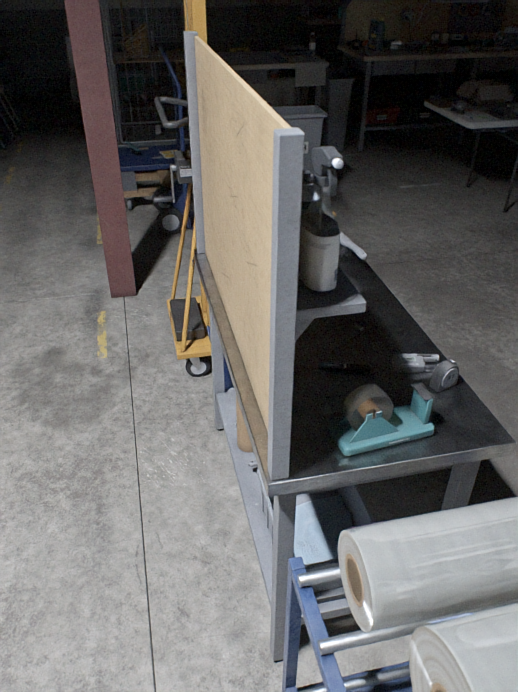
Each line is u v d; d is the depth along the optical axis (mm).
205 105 1749
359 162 5844
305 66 5504
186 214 2883
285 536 1473
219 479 2422
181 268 3956
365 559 1048
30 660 1813
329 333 1768
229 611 1948
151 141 5720
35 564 2089
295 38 8604
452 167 5736
